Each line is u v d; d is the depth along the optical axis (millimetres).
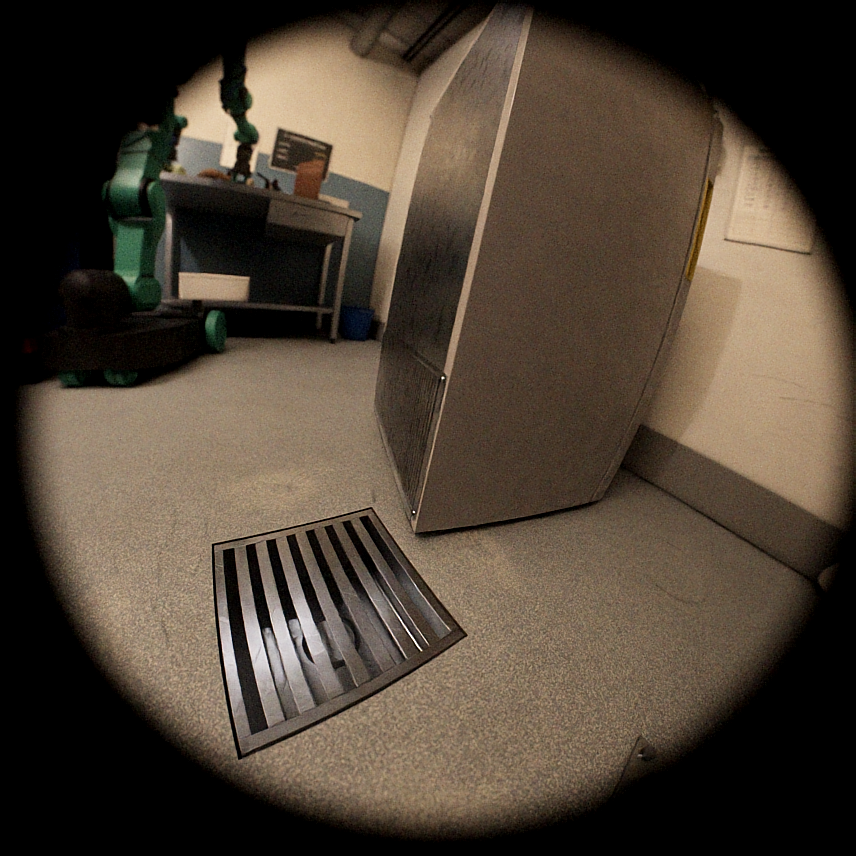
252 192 954
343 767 120
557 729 164
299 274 1755
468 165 256
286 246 1602
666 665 218
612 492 621
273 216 1081
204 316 915
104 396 474
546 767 133
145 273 623
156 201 528
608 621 284
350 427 667
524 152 197
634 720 164
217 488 361
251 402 666
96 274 410
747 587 332
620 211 257
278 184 1353
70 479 245
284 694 231
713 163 261
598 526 483
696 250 334
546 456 399
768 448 449
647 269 311
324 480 459
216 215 1224
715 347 541
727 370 523
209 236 1260
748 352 474
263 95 979
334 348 1528
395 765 129
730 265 469
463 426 318
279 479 428
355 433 645
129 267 566
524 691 200
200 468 386
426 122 1378
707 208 299
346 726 150
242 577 250
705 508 573
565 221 244
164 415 491
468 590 316
